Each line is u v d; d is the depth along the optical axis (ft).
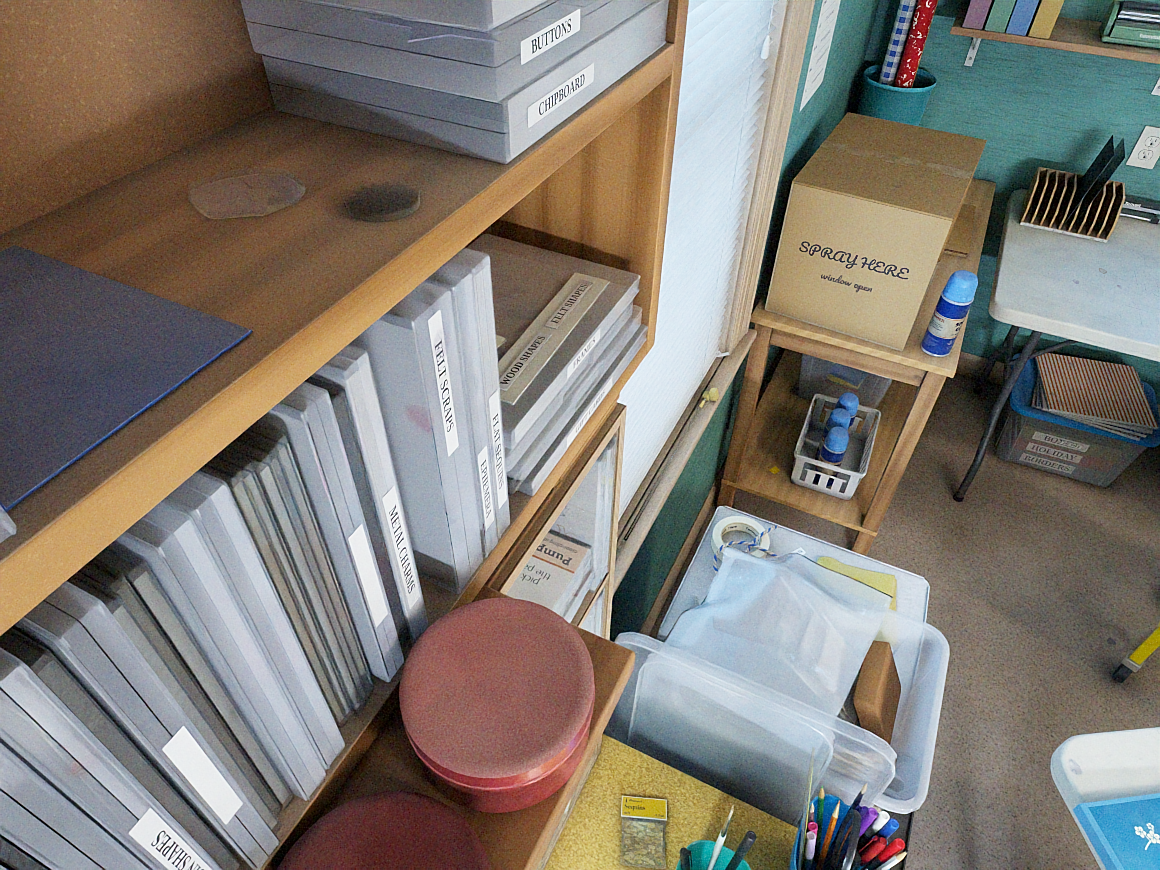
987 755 6.028
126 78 1.018
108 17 0.972
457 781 1.127
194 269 0.886
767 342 6.309
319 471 0.930
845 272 5.683
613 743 3.538
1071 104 7.310
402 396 1.108
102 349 0.763
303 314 0.823
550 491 1.785
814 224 5.577
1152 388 8.108
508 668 1.224
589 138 1.290
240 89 1.184
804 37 4.606
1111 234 7.209
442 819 1.128
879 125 6.214
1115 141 7.334
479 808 1.194
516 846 1.169
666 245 3.742
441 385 1.114
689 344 4.910
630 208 1.790
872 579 4.689
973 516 7.828
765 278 6.570
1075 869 5.436
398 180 1.058
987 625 6.891
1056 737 6.140
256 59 1.193
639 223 1.804
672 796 3.368
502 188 1.082
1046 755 6.032
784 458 7.762
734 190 4.651
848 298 5.798
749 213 5.089
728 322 5.673
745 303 5.767
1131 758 3.642
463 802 1.194
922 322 6.129
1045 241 7.098
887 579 4.689
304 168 1.082
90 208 0.990
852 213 5.388
